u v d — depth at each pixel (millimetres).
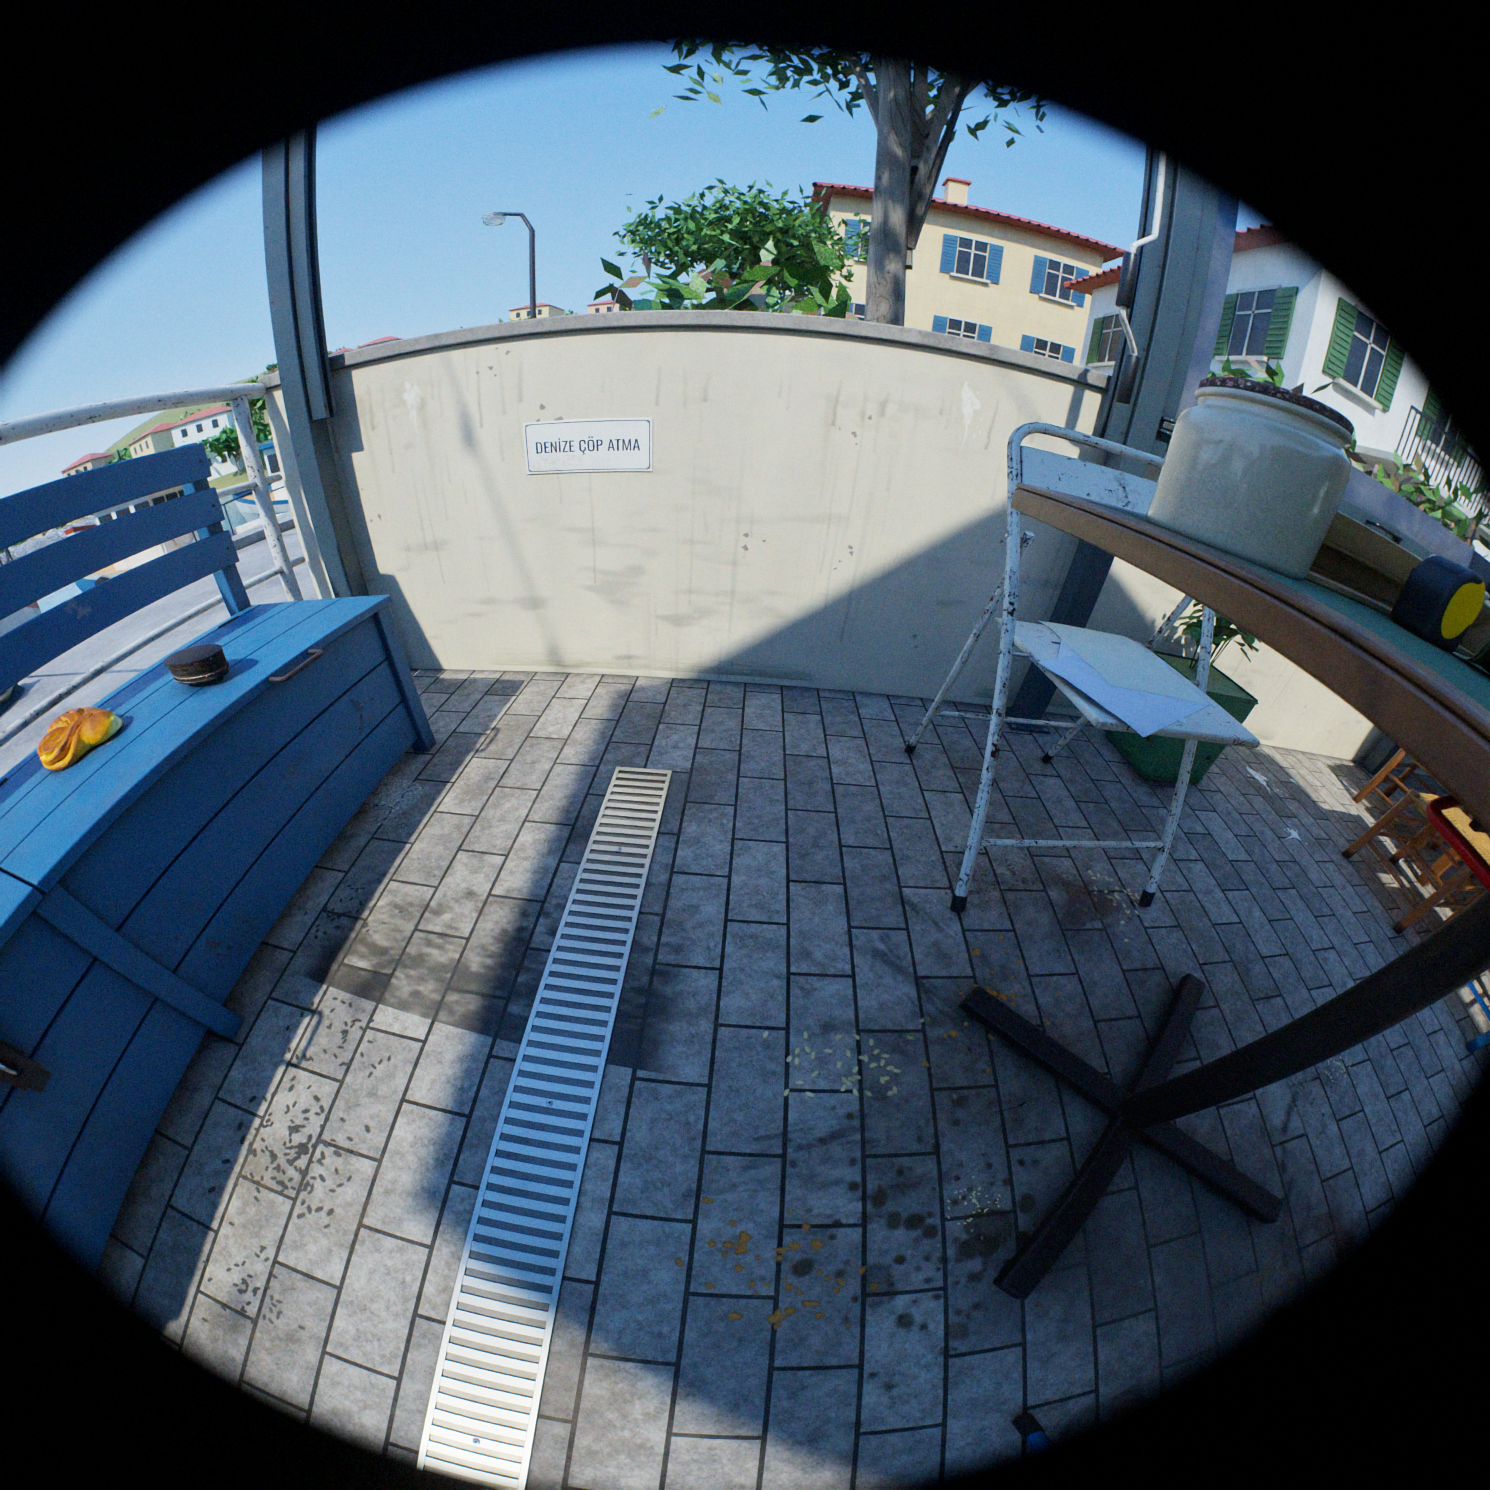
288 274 592
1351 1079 474
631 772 1135
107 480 489
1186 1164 433
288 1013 627
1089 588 1052
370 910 804
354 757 913
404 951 747
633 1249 434
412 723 1108
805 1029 686
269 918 694
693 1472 199
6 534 350
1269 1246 307
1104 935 802
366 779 958
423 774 1105
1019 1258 380
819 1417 257
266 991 649
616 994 719
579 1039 657
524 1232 437
